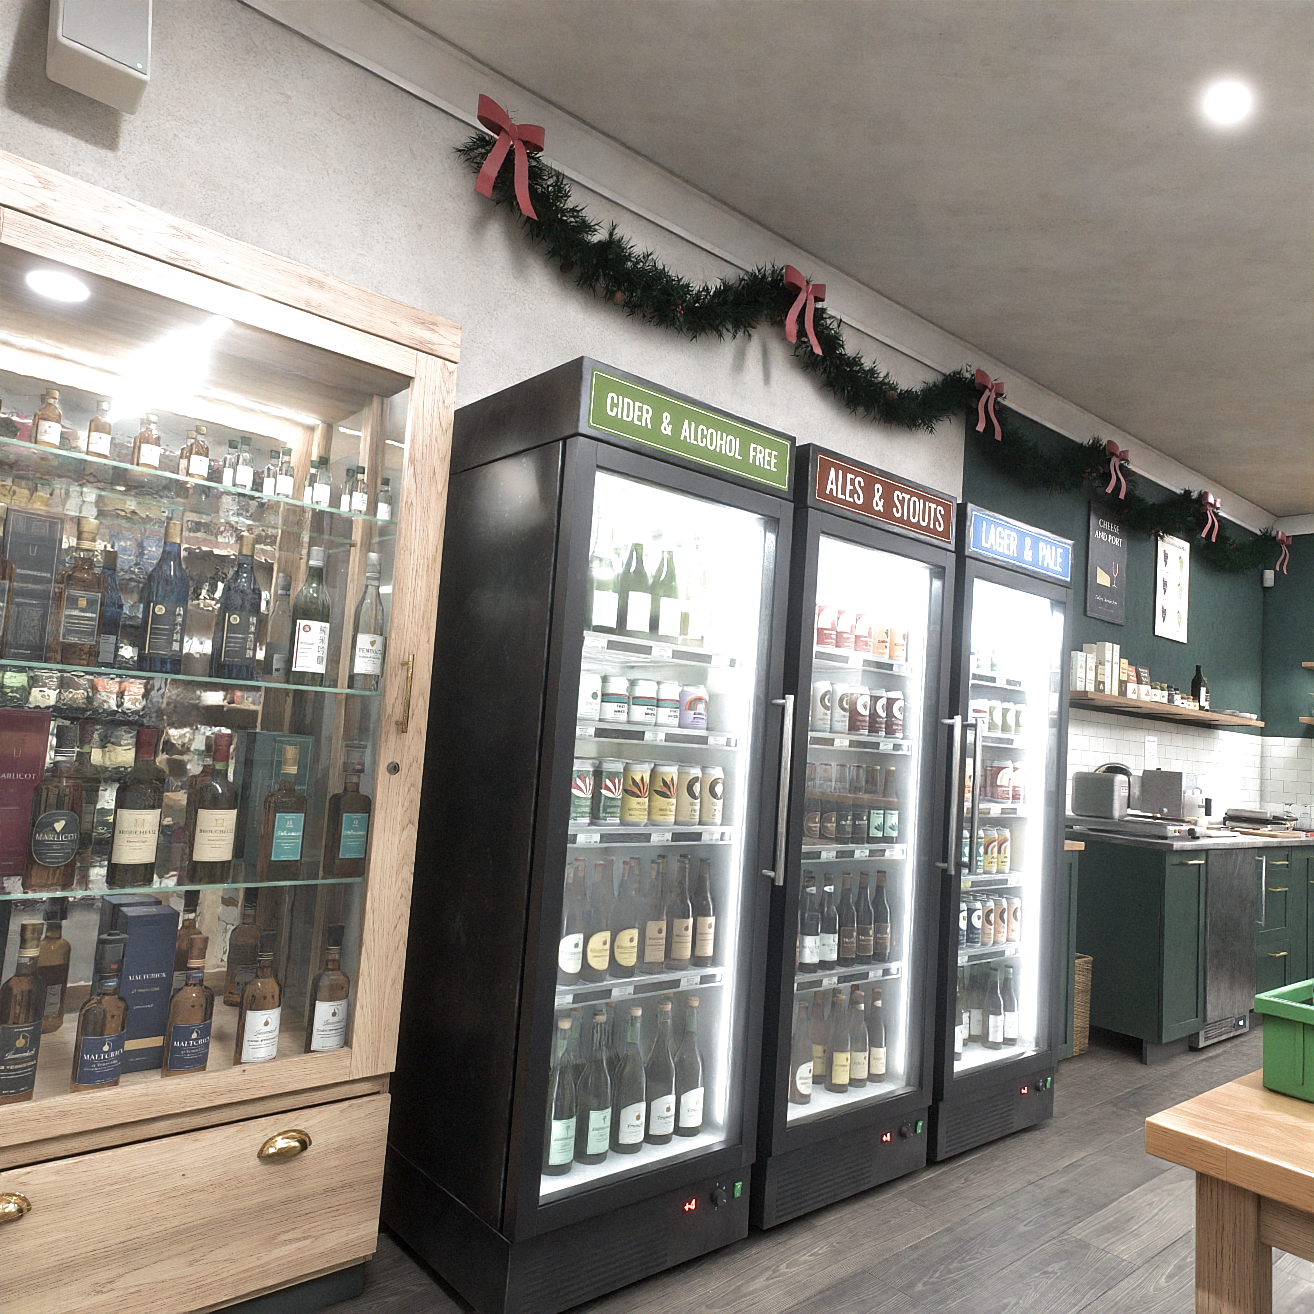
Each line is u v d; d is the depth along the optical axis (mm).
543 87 2687
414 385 2124
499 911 2086
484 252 2723
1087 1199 2777
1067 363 4264
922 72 2530
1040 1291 2278
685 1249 2227
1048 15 2319
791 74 2568
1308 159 2793
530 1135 1948
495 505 2280
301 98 2398
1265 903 4855
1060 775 3366
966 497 4294
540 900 1977
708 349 3281
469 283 2690
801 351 3590
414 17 2464
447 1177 2128
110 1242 1733
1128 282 3533
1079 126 2703
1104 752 5081
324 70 2437
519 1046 1979
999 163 2886
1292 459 5344
